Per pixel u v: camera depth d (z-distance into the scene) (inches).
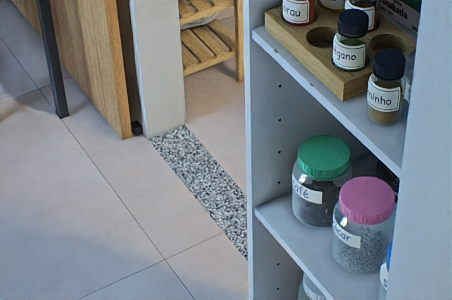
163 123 114.28
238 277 99.46
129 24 105.39
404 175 39.30
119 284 99.19
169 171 110.60
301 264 59.48
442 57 34.26
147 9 103.50
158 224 104.90
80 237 103.85
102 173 110.64
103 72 110.13
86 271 100.51
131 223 105.09
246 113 57.91
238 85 121.06
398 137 47.13
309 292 66.43
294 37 50.99
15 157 112.85
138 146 113.66
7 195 108.54
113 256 101.86
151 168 111.02
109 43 104.59
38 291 98.81
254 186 61.48
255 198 62.22
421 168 38.03
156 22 105.13
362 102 49.01
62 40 119.72
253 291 67.98
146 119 112.51
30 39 128.81
